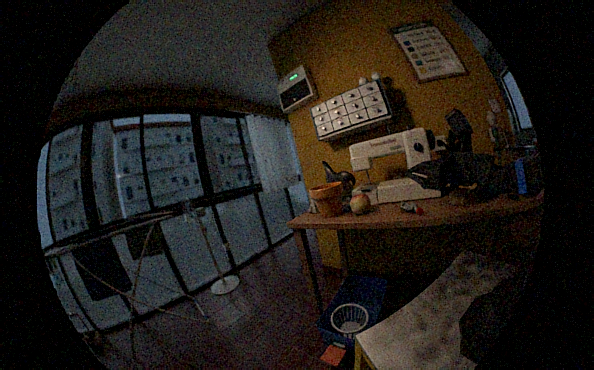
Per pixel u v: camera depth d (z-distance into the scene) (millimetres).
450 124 148
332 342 521
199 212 1307
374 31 564
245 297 1181
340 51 767
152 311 882
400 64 575
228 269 1689
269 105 2529
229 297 1199
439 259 680
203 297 1213
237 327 827
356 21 593
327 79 903
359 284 838
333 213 591
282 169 2463
